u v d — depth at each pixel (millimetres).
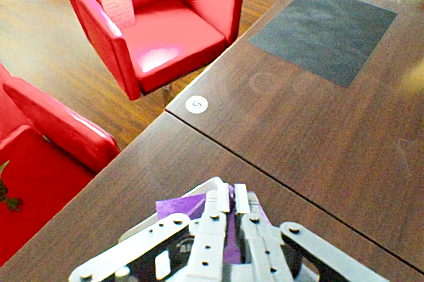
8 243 555
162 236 120
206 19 1015
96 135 518
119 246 113
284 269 95
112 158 541
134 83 826
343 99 507
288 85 532
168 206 316
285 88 527
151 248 113
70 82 2028
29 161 669
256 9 2553
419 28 631
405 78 536
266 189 406
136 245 114
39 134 732
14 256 359
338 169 422
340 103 502
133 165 435
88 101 1910
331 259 107
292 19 664
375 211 382
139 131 1745
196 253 103
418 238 360
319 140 455
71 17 2547
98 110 1859
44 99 573
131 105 1878
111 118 1814
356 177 414
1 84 672
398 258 351
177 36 947
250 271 102
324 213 382
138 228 304
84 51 2242
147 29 980
